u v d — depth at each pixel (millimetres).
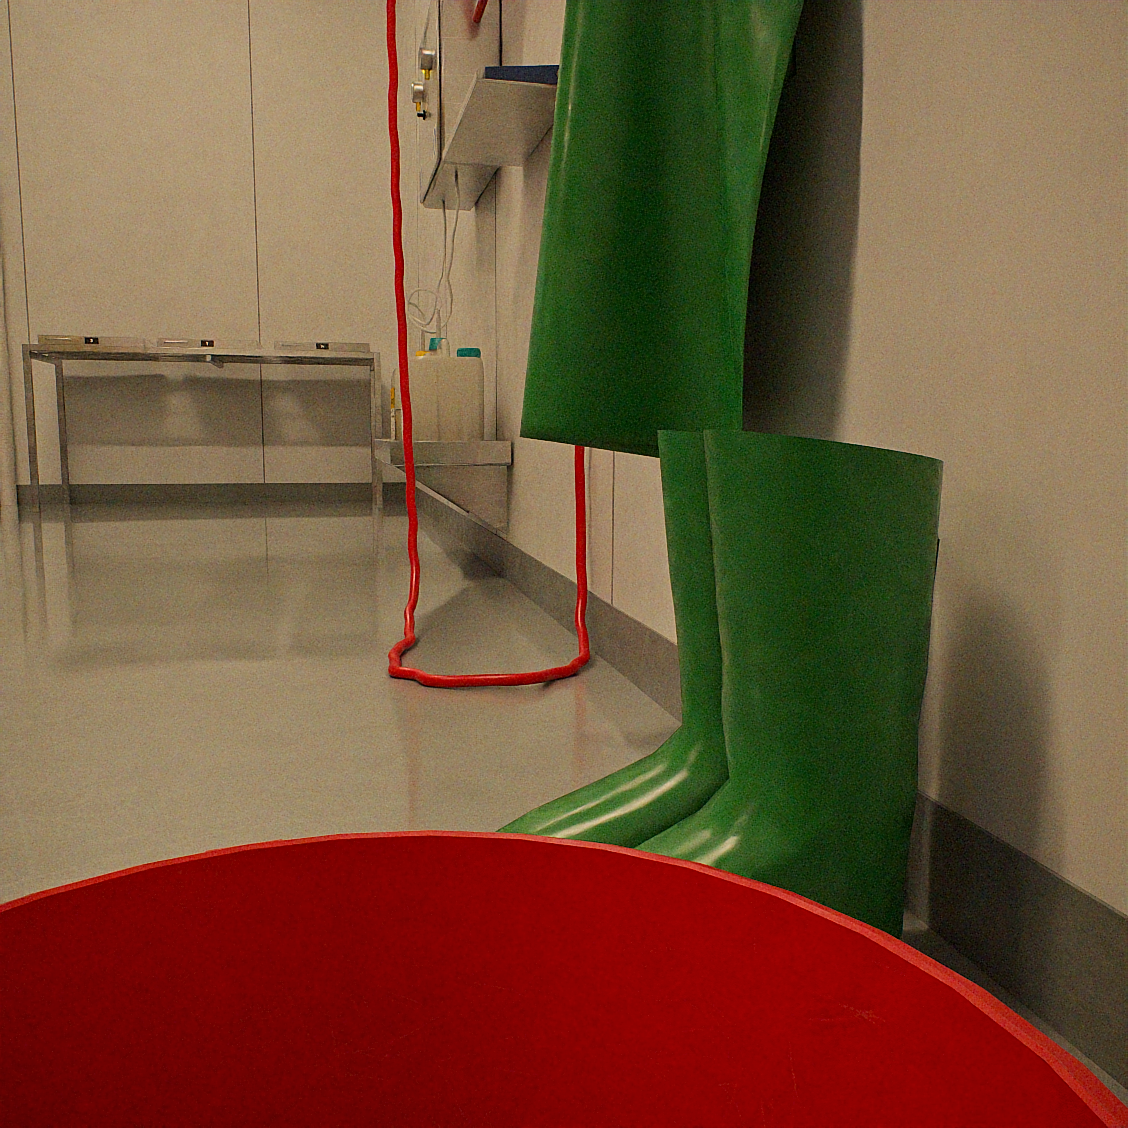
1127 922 571
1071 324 608
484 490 2495
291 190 5333
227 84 5196
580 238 1044
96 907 269
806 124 933
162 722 1291
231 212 5277
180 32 5114
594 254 1046
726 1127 269
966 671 717
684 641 770
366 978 299
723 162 888
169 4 5086
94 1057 267
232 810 992
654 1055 283
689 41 1018
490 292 2735
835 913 256
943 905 744
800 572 598
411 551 1896
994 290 677
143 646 1749
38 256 5092
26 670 1568
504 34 2435
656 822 741
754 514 604
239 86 5210
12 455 5113
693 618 755
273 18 5207
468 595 2320
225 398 5387
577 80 1024
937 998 223
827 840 626
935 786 757
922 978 227
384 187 5441
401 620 2005
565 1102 294
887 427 810
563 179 1042
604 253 1048
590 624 1745
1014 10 651
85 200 5109
